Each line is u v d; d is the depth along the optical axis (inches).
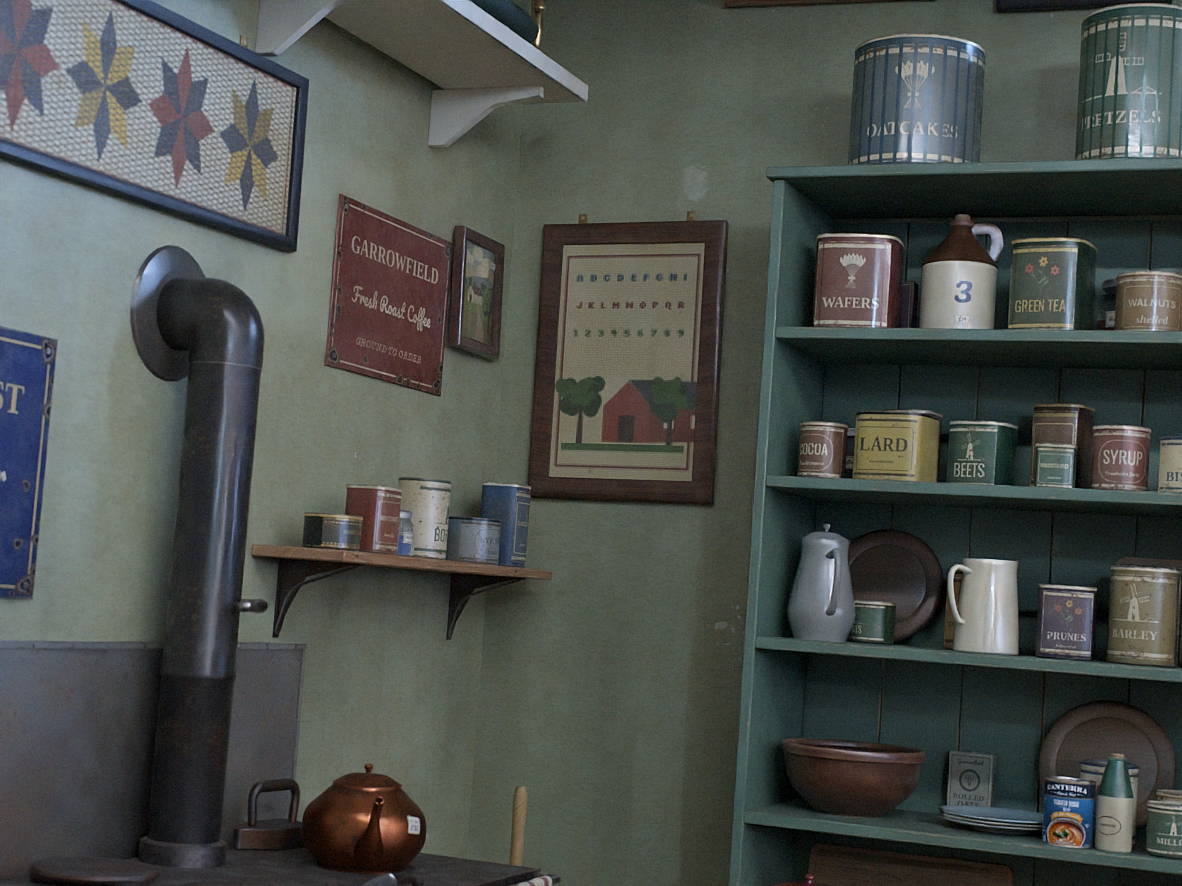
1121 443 132.37
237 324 115.83
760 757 139.86
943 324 138.57
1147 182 133.42
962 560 146.21
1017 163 133.31
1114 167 130.70
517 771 160.26
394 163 145.53
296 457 133.90
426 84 149.88
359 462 142.15
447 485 142.10
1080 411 139.80
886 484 135.14
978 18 151.69
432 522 140.99
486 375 161.65
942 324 138.62
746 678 137.62
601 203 162.72
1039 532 144.19
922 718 146.13
